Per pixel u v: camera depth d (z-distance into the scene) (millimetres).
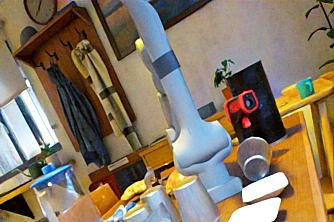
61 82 2478
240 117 787
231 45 2156
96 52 2329
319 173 1977
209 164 686
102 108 2578
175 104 669
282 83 2142
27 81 2651
